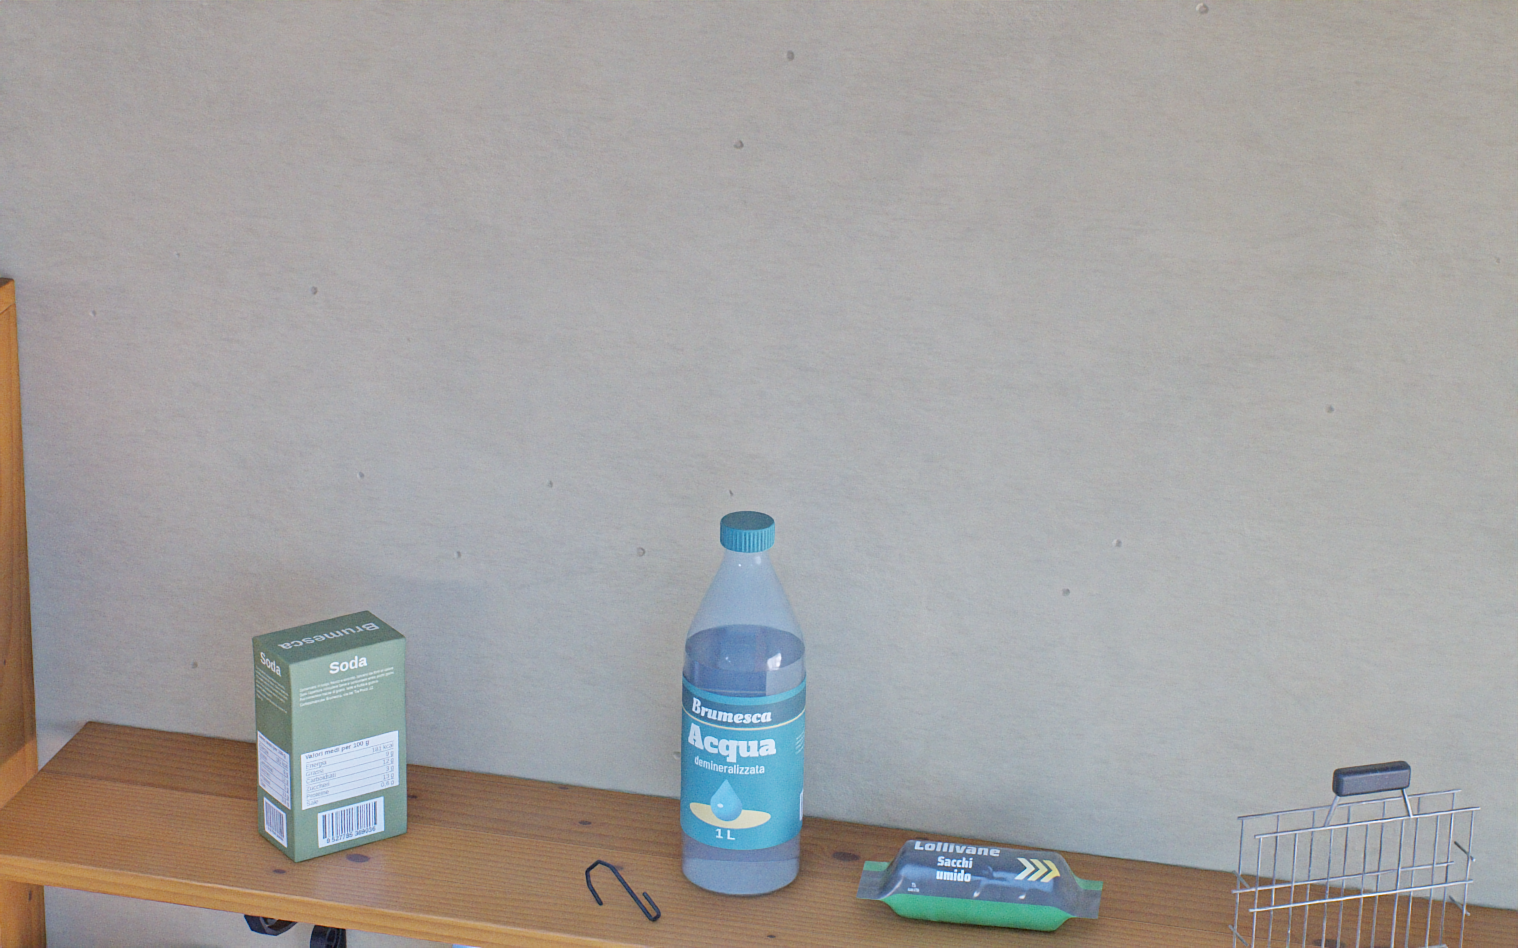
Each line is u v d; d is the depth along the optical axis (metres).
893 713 2.856
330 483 2.906
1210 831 2.826
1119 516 2.761
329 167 2.819
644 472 2.840
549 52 2.748
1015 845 2.861
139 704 3.010
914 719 2.853
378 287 2.842
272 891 2.776
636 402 2.823
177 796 2.908
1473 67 2.592
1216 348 2.702
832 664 2.854
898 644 2.836
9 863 2.819
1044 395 2.744
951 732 2.850
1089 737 2.824
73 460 2.953
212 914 3.058
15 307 2.914
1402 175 2.629
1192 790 2.818
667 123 2.745
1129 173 2.675
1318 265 2.665
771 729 2.734
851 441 2.792
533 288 2.812
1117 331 2.715
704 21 2.713
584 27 2.736
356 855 2.828
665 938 2.724
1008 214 2.706
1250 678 2.778
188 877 2.792
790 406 2.794
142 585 2.974
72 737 2.995
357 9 2.773
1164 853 2.840
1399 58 2.603
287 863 2.815
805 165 2.730
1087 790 2.838
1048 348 2.731
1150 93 2.653
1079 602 2.791
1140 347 2.715
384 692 2.811
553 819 2.885
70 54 2.839
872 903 2.776
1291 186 2.651
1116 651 2.796
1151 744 2.814
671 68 2.730
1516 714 2.738
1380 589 2.732
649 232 2.775
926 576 2.813
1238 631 2.768
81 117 2.855
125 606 2.984
